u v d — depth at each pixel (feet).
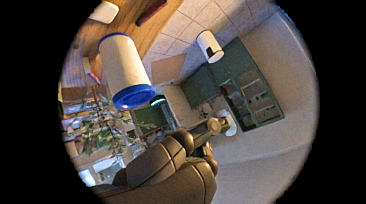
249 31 7.427
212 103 10.421
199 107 10.476
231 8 4.709
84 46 1.013
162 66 6.757
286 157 6.677
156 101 10.804
